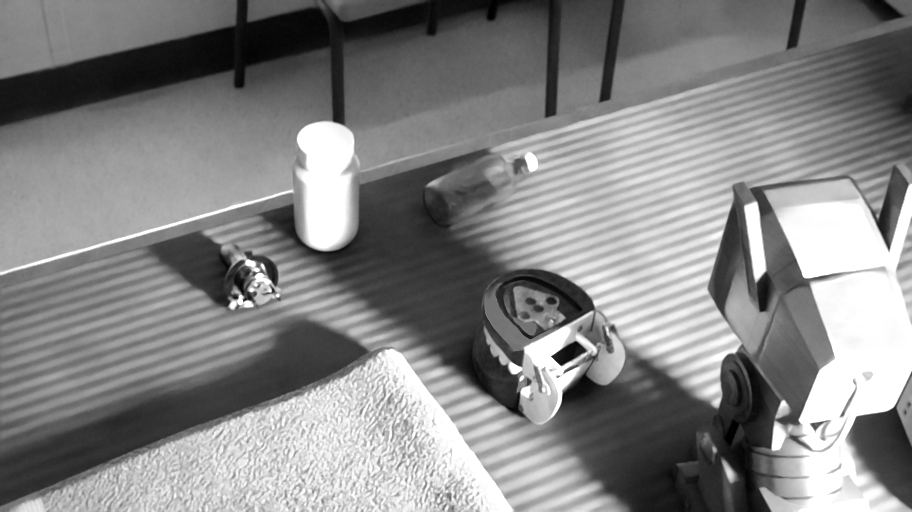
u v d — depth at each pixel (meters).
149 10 2.353
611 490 0.842
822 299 0.681
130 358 0.902
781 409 0.739
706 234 1.027
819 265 0.690
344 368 0.869
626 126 1.123
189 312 0.937
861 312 0.681
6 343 0.906
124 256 0.975
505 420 0.879
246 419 0.839
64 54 2.329
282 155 2.344
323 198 0.945
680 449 0.869
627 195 1.057
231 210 1.026
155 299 0.944
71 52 2.335
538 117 2.466
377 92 2.496
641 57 2.629
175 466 0.807
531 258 0.996
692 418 0.889
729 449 0.789
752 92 1.170
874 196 1.072
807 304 0.682
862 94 1.176
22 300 0.936
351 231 0.983
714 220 1.040
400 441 0.825
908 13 2.672
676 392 0.906
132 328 0.922
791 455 0.752
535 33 2.671
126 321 0.927
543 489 0.839
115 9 2.318
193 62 2.473
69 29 2.301
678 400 0.900
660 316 0.959
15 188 2.242
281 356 0.911
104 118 2.394
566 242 1.012
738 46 2.676
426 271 0.980
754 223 0.688
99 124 2.381
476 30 2.668
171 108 2.427
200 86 2.481
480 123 2.443
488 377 0.887
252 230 1.003
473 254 0.996
